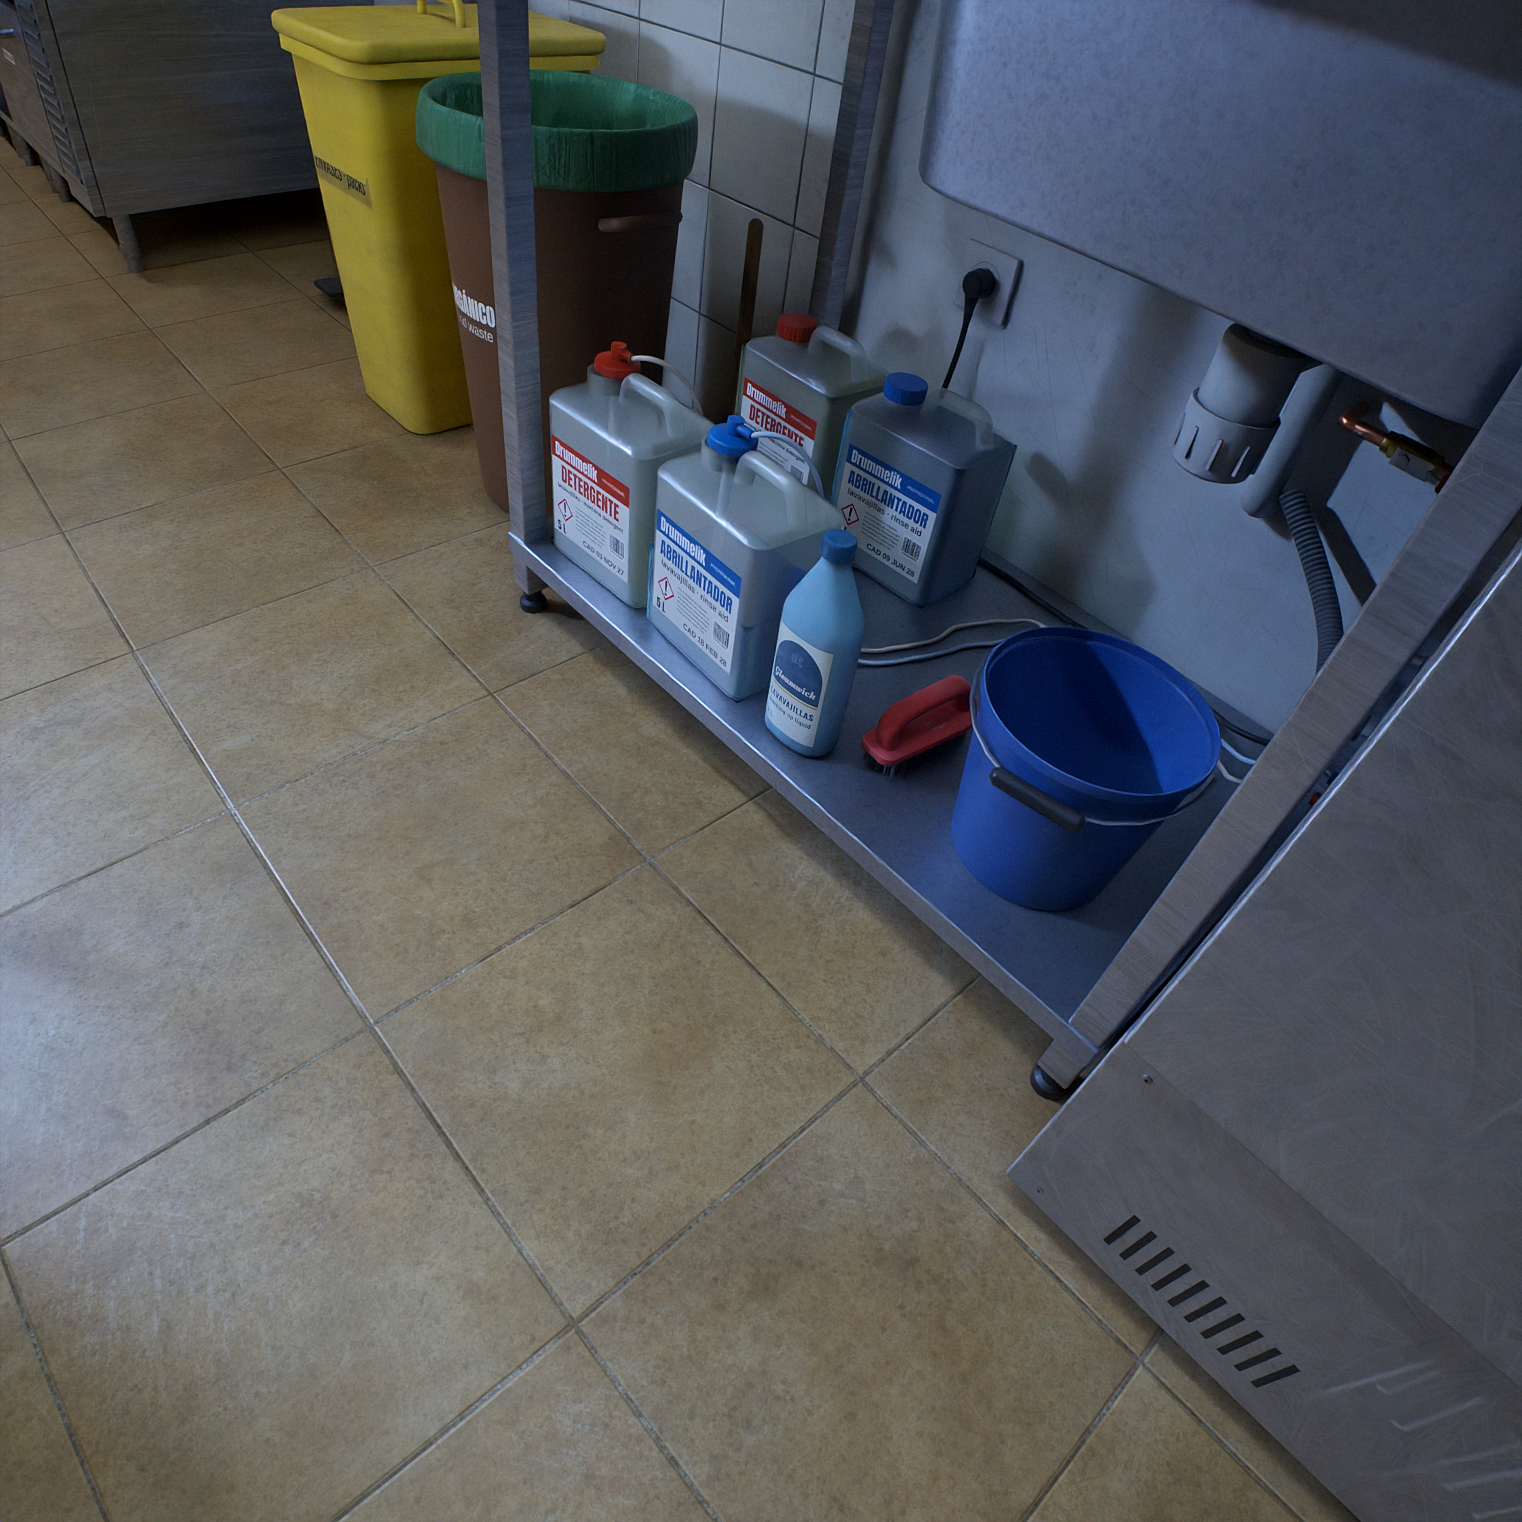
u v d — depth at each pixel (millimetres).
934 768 1033
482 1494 638
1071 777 758
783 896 1038
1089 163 558
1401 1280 505
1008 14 548
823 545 862
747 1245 782
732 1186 815
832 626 894
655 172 1113
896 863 934
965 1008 968
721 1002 938
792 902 1034
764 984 959
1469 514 438
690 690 1071
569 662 1258
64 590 1236
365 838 1020
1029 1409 718
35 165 2438
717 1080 881
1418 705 375
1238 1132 554
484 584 1352
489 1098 841
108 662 1153
